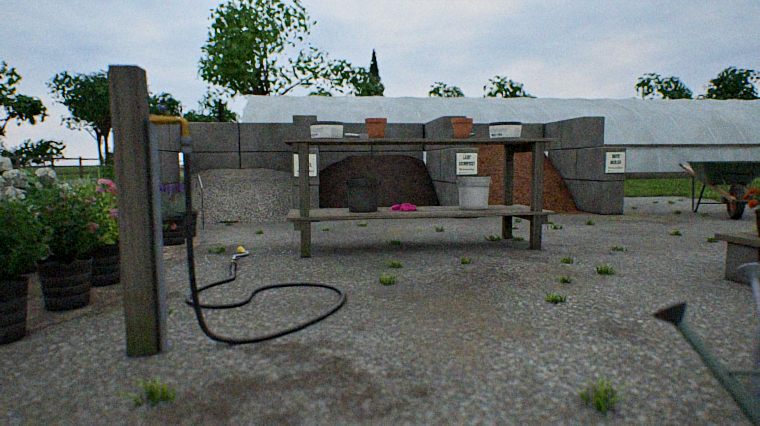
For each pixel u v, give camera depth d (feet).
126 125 5.071
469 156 17.986
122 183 5.125
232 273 9.072
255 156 21.808
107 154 85.278
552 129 22.677
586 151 19.886
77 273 7.037
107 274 8.445
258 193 19.444
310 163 17.258
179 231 12.656
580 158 20.345
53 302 6.960
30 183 9.555
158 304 5.411
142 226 5.196
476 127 23.010
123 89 5.031
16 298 5.770
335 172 21.426
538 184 11.386
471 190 11.884
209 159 21.584
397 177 20.569
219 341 5.589
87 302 7.269
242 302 7.209
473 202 11.923
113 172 13.485
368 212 11.617
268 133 21.775
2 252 5.664
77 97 79.942
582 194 20.292
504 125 11.705
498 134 11.812
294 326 6.085
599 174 19.016
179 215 12.876
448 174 18.764
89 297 7.324
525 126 23.313
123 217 5.161
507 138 11.151
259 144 21.774
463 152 17.996
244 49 96.270
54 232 6.611
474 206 11.938
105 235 8.029
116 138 5.071
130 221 5.175
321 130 11.154
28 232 5.728
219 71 97.238
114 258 8.498
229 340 5.618
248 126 21.632
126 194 5.141
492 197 19.760
